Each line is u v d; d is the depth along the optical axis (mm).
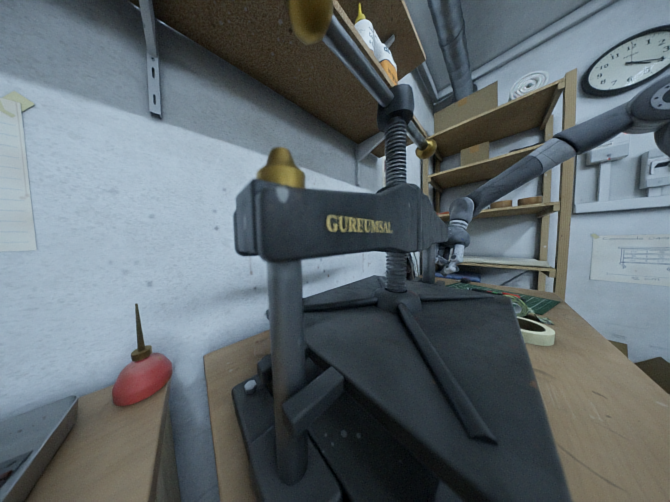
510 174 495
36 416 179
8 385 202
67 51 224
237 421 205
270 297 112
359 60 167
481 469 68
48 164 218
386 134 241
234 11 272
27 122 206
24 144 205
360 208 126
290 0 121
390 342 161
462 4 923
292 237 85
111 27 250
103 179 252
